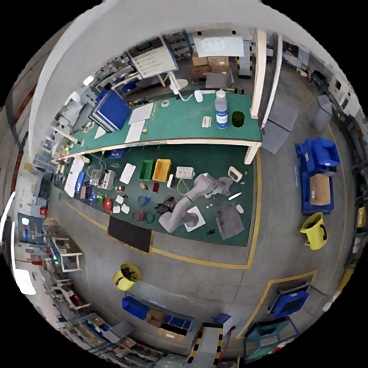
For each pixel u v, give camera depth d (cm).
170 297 137.2
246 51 135.7
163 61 42.1
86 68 5.8
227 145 102.9
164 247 166.4
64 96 8.3
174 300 133.7
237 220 83.9
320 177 88.8
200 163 105.7
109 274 177.1
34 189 304.1
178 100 89.3
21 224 176.4
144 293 148.9
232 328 78.6
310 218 101.5
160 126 85.3
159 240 171.7
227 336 74.0
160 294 142.6
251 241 134.2
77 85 7.2
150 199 110.3
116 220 204.3
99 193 135.1
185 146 115.0
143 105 102.2
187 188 103.0
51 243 169.3
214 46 43.4
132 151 135.0
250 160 85.8
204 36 36.8
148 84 287.1
